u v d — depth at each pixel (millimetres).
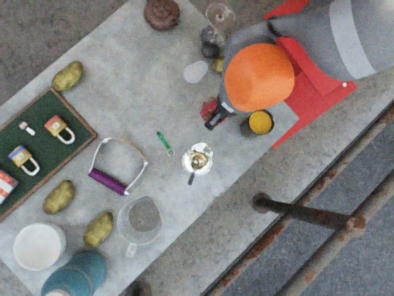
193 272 1546
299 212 1080
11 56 1570
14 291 1473
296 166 1637
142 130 1030
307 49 588
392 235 1647
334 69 566
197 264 1551
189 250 1554
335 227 843
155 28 1035
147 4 1029
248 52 644
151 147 1028
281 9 1173
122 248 992
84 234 956
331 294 1593
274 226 1167
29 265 910
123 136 1024
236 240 1577
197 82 1060
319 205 1630
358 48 528
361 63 544
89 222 991
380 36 509
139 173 1017
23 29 1587
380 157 1681
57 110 1001
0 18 1582
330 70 573
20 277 960
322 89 1158
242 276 1566
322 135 1663
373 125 1236
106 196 1002
